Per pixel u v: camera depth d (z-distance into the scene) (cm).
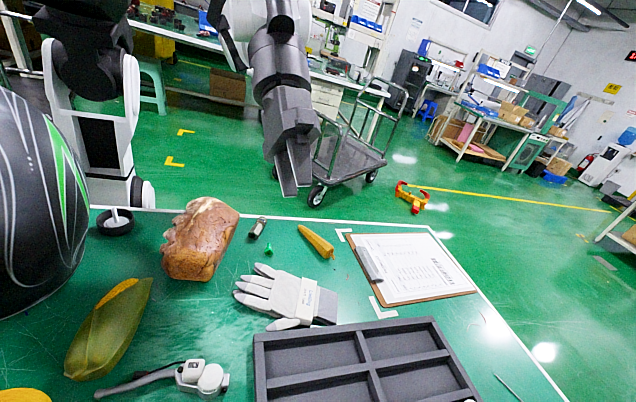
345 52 599.8
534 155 504.7
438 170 399.8
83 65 59.3
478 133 539.7
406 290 60.6
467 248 244.4
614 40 635.1
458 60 682.7
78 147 66.2
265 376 36.5
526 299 209.0
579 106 682.1
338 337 46.1
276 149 36.7
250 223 63.8
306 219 71.4
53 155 33.2
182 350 38.3
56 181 32.9
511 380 50.4
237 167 239.1
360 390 40.2
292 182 38.2
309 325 46.1
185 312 42.6
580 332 196.3
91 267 44.0
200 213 49.9
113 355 31.6
